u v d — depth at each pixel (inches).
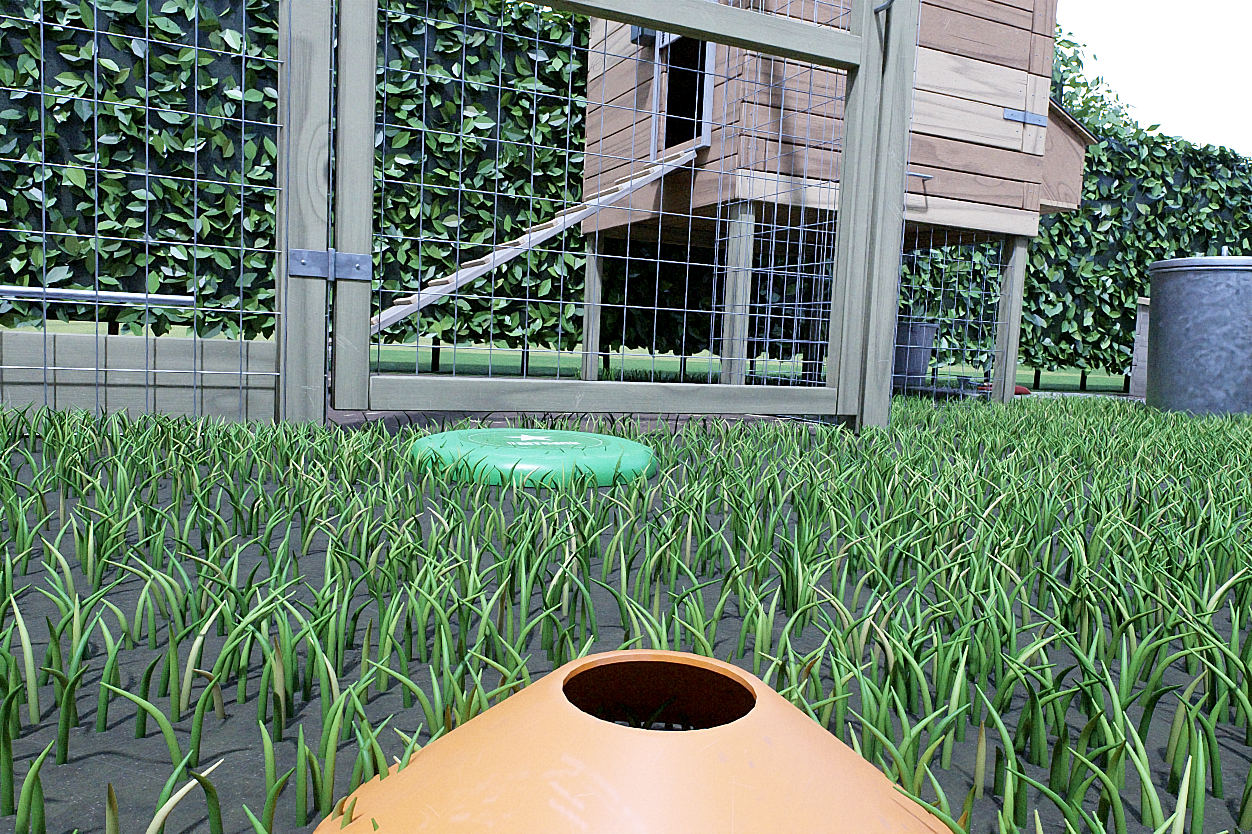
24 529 20.60
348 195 44.32
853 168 56.94
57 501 27.04
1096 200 164.46
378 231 111.75
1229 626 19.93
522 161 118.54
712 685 10.81
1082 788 10.33
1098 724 13.39
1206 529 29.02
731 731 8.40
